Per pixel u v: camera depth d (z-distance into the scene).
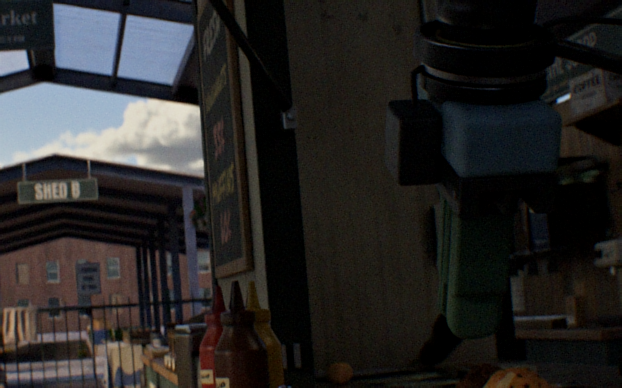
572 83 4.682
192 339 1.592
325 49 2.651
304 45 2.647
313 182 2.597
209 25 2.312
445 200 0.558
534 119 0.487
